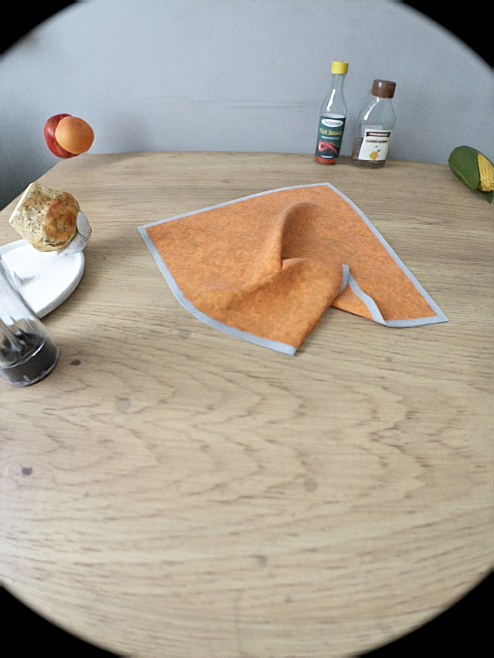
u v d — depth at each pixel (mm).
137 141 641
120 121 610
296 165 574
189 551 178
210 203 472
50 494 198
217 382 260
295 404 245
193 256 376
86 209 469
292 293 316
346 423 234
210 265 364
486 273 357
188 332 297
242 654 140
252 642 144
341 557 174
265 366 270
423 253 383
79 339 292
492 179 463
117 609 154
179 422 236
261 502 197
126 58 522
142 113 597
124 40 498
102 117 605
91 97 575
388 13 431
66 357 278
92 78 548
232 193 495
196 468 213
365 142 532
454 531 178
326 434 228
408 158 620
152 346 286
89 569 168
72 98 576
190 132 622
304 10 449
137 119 607
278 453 219
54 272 354
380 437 225
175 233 411
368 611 152
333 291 309
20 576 160
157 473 210
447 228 426
